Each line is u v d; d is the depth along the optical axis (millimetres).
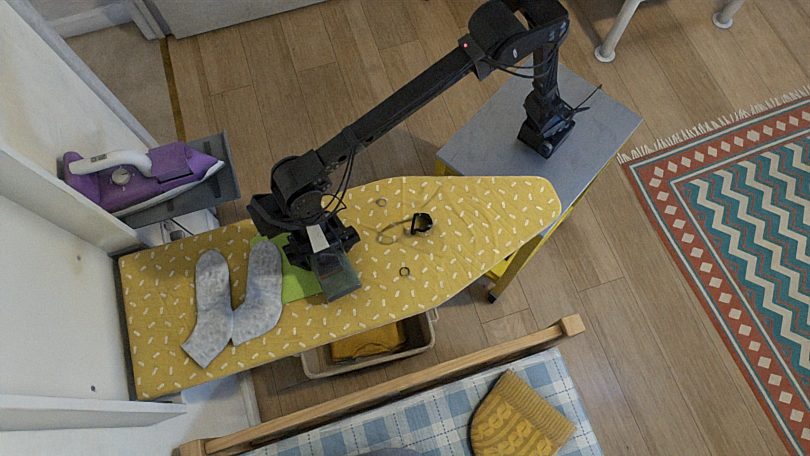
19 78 946
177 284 1020
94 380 869
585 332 1836
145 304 1007
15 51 960
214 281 1013
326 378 1794
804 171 2035
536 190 1080
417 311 997
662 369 1789
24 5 1017
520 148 1273
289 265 1026
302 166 803
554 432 1244
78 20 2262
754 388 1758
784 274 1892
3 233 755
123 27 2337
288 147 2112
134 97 2206
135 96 2208
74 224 913
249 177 2067
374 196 1080
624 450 1701
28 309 759
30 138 922
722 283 1883
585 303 1872
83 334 878
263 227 853
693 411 1740
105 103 1298
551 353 1348
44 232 856
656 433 1718
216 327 978
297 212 833
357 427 1286
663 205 1992
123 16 2314
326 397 1772
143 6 2134
